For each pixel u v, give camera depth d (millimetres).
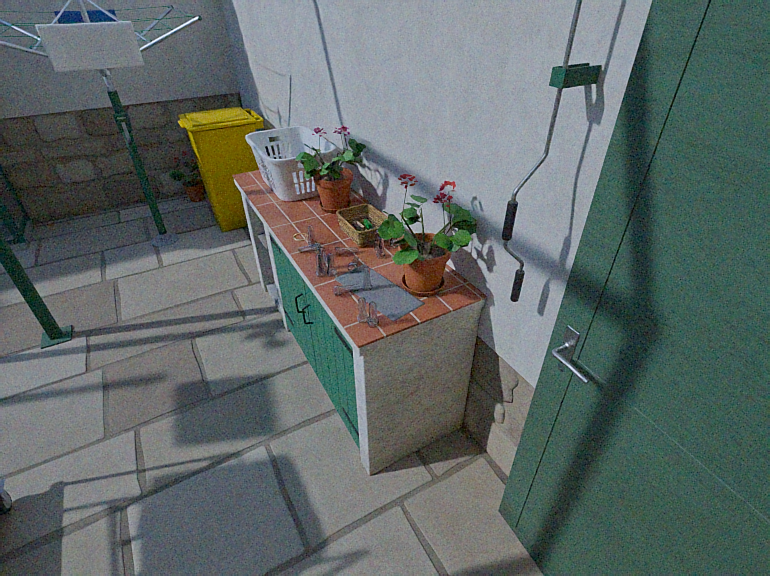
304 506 1829
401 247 1611
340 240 1976
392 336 1481
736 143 691
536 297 1404
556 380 1241
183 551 1686
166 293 3051
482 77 1322
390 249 1911
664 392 935
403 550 1689
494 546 1700
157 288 3100
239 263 3375
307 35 2375
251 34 3281
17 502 1843
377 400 1660
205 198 4347
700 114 726
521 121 1240
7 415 2208
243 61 3720
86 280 3182
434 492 1878
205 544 1707
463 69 1384
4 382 2386
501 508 1771
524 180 1082
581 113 1067
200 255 3464
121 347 2611
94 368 2473
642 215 870
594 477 1213
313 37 2314
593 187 1099
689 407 891
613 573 1252
